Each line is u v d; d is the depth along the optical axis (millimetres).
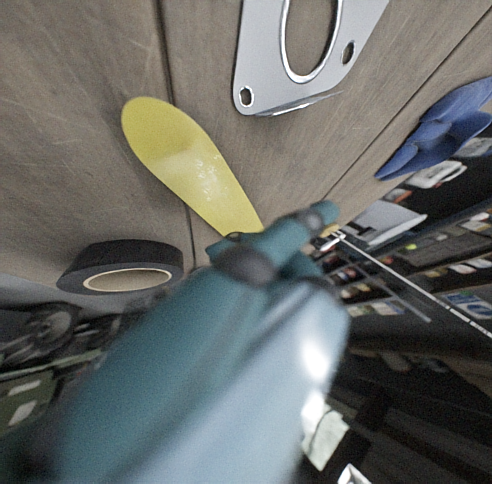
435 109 135
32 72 56
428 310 1564
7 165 76
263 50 70
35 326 1065
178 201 131
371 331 2127
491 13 91
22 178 82
